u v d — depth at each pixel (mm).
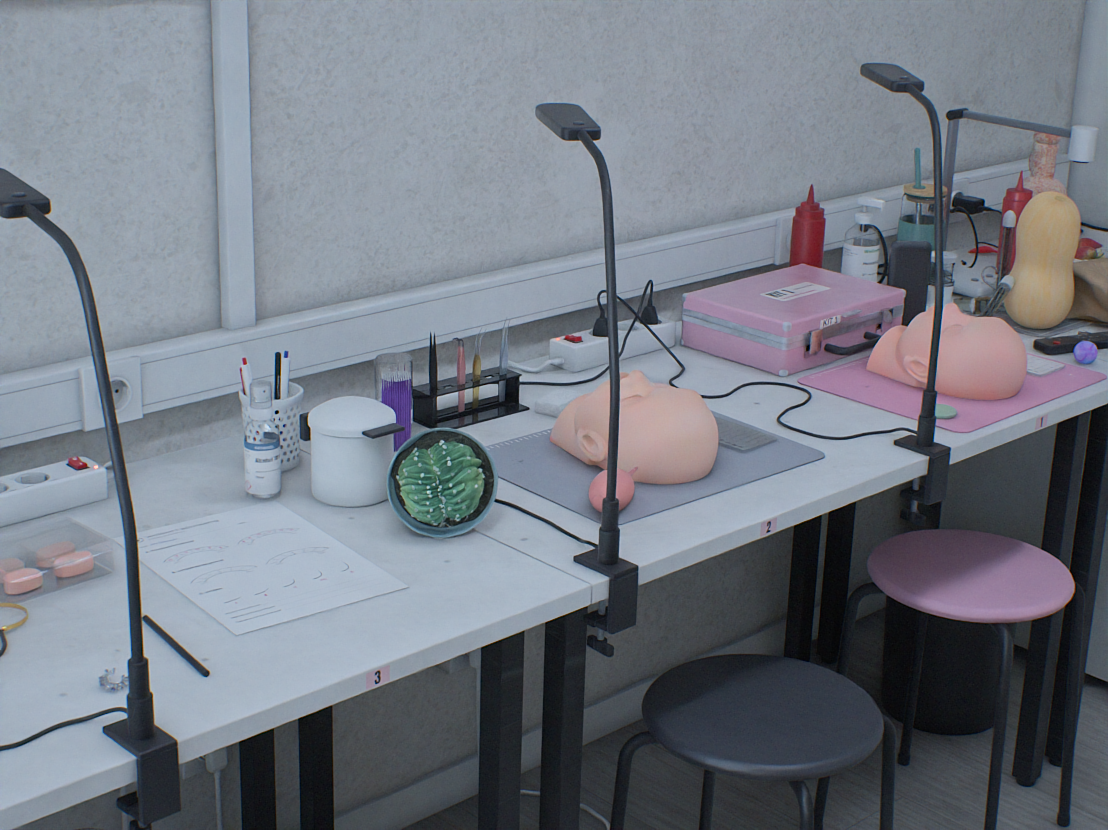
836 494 2292
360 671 1800
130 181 2247
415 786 2876
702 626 3310
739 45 2960
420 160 2559
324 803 2618
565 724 2155
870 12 3174
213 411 2426
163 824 2556
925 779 3071
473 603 1953
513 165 2684
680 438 2269
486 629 1908
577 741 2179
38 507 2130
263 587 1972
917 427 2434
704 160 2975
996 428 2533
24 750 1638
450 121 2578
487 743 2098
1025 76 3566
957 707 3189
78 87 2164
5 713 1700
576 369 2707
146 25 2205
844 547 3377
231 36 2265
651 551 2098
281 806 2704
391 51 2473
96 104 2187
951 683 3172
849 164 3248
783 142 3104
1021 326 3002
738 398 2622
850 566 3597
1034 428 2593
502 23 2597
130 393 2266
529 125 2685
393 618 1913
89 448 2308
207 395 2366
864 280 2933
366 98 2464
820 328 2748
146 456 2371
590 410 2328
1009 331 2651
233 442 2392
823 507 2279
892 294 2864
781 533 3405
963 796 3023
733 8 2926
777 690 2385
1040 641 2966
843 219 3216
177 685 1761
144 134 2243
